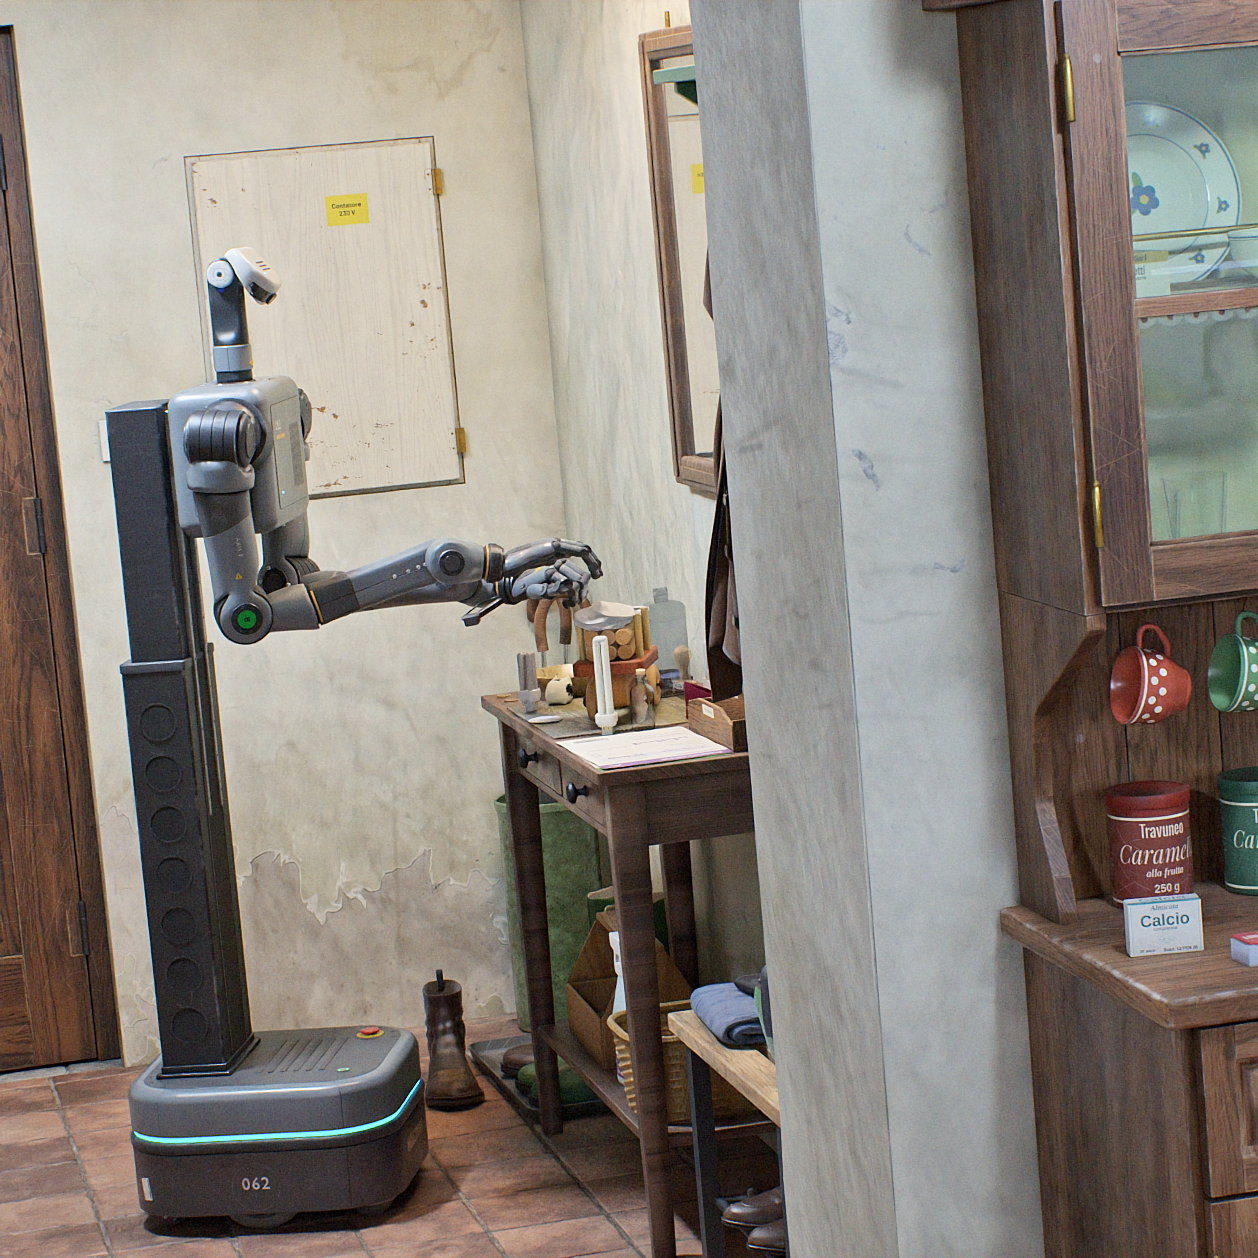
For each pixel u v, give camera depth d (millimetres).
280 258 7091
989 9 3685
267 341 7103
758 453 4112
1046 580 3715
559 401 7221
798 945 4193
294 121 7080
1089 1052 3753
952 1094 3931
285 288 7100
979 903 3915
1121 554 3597
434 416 7201
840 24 3767
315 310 7119
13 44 6990
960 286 3829
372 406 7168
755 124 3974
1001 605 3865
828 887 4042
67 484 7052
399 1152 6043
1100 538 3581
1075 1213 3855
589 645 6024
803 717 4057
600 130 6621
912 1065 3916
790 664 4083
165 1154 6002
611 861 5612
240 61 7042
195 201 7039
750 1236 5189
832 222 3789
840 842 3971
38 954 7223
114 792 7142
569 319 7056
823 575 3913
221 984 6088
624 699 5915
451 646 7274
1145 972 3566
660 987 6098
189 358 7081
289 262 7096
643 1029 5614
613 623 5906
